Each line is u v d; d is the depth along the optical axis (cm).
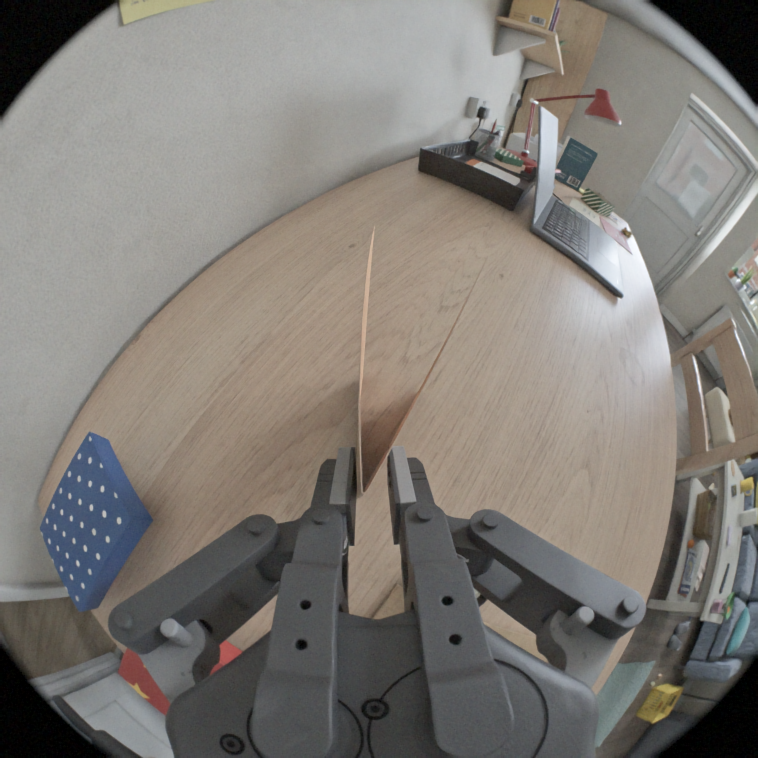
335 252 31.1
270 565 6.0
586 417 24.4
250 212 30.7
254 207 30.7
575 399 25.2
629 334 32.3
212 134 17.2
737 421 22.1
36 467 12.3
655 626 51.2
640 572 16.0
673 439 24.4
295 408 22.0
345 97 26.5
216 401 21.4
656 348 32.5
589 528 18.9
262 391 22.3
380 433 21.8
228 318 25.3
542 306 31.0
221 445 19.8
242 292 27.1
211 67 9.7
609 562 17.1
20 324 8.1
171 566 14.3
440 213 38.4
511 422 23.3
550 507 19.9
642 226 148.3
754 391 18.1
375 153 43.3
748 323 78.5
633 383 27.7
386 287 29.0
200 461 18.9
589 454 22.5
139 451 18.1
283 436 20.8
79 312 15.2
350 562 17.1
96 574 8.5
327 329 25.7
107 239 14.6
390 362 24.8
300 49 14.2
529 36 23.8
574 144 52.6
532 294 31.8
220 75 11.3
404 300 28.4
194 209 22.6
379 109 33.7
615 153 106.0
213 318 25.2
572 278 35.8
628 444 23.4
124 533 11.2
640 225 149.3
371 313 27.1
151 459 18.0
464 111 55.6
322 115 26.8
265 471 19.4
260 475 19.2
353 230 33.6
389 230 34.3
